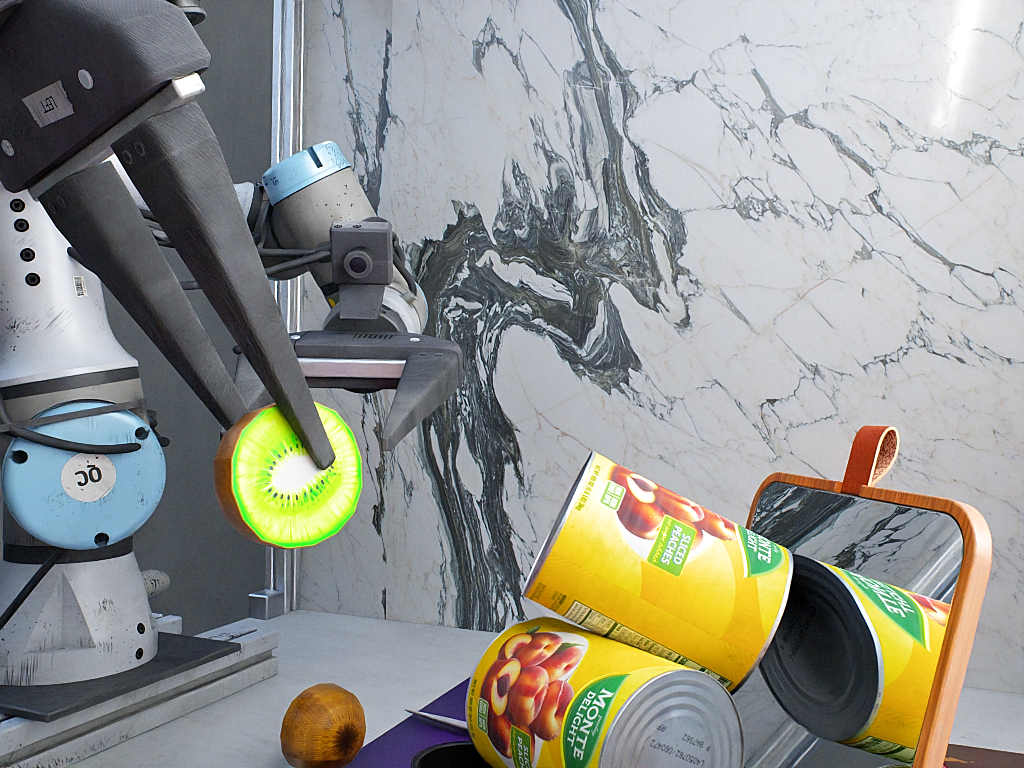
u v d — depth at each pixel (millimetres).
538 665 375
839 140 804
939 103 772
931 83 775
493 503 930
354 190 620
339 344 496
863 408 789
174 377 2047
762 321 827
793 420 813
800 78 820
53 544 508
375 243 520
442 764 429
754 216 833
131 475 527
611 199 889
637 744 328
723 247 843
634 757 327
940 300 767
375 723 658
